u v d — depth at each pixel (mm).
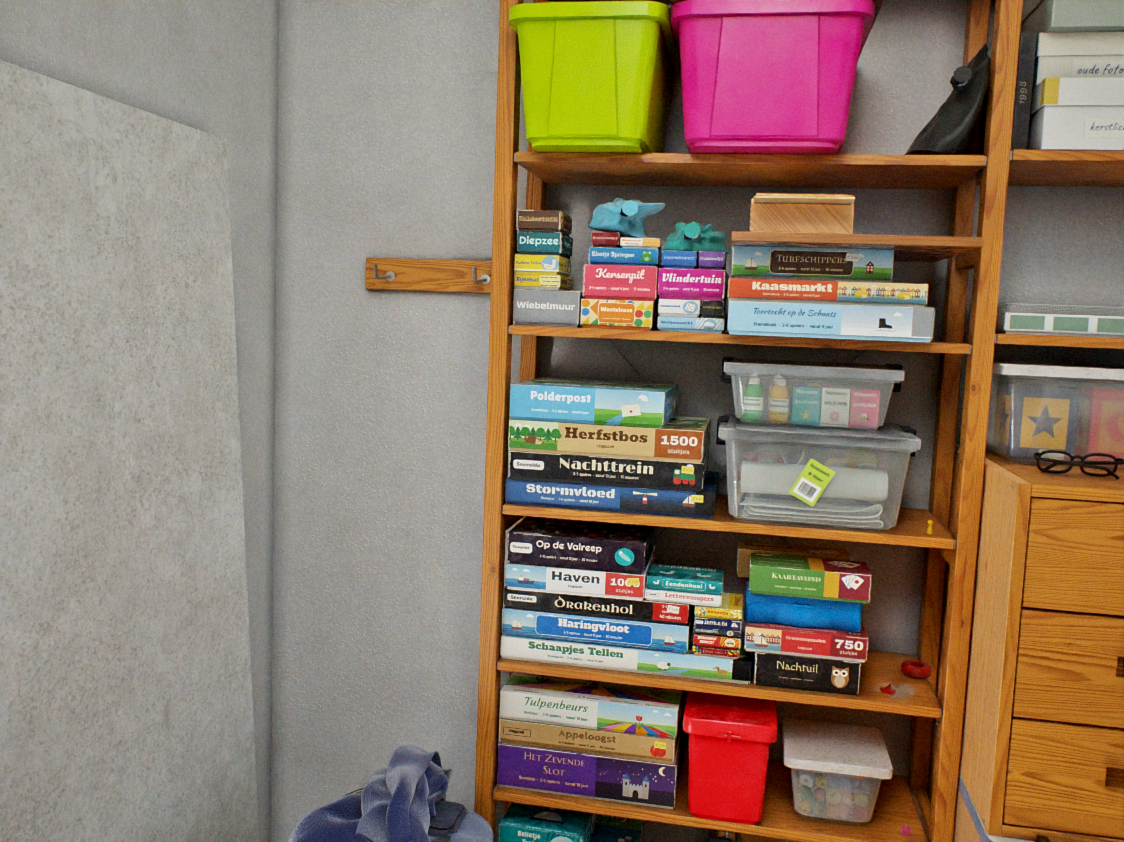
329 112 2222
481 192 2172
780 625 1863
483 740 1946
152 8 1771
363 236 2233
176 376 1795
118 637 1632
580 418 1858
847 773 1836
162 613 1753
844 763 1841
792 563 1860
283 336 2292
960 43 1960
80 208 1540
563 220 1873
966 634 1752
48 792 1471
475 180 2172
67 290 1511
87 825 1557
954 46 1962
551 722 1945
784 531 1798
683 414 2132
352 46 2198
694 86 1671
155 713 1733
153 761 1727
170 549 1777
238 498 2010
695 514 1842
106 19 1651
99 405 1585
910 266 2016
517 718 1958
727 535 2137
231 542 1983
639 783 1913
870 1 1596
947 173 1772
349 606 2323
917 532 1792
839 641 1815
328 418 2289
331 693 2352
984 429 1715
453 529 2256
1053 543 1518
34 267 1442
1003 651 1547
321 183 2241
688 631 1867
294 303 2280
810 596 1821
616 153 1794
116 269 1627
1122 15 1623
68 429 1514
